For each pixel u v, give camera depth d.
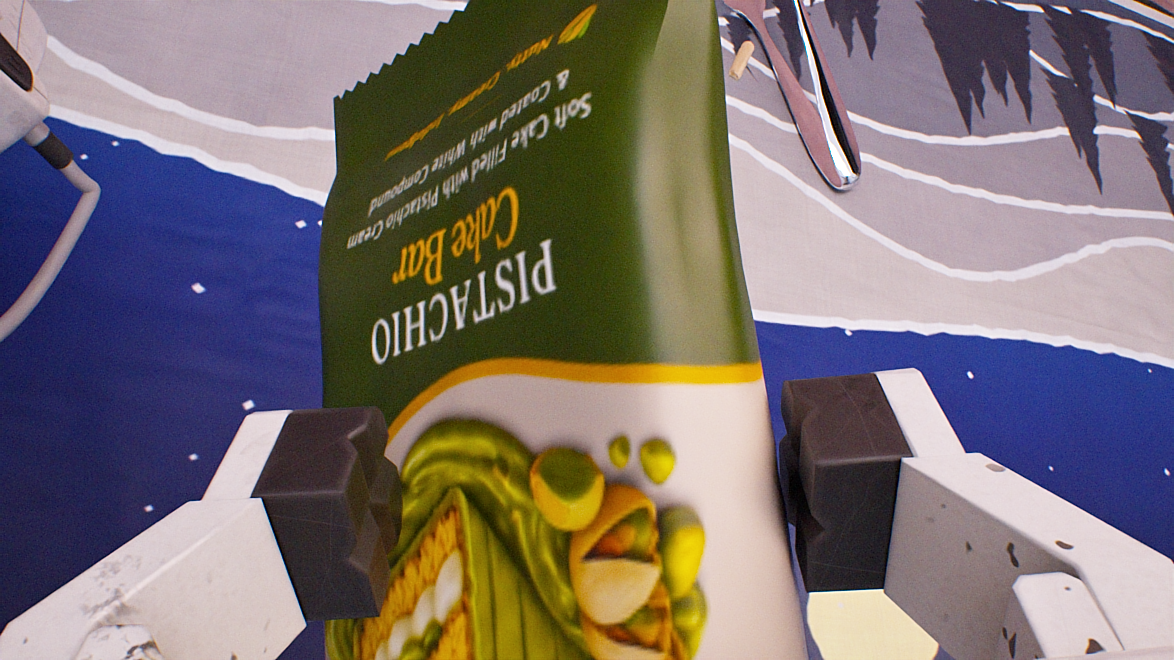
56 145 0.372
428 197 0.121
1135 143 0.861
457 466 0.106
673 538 0.087
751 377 0.096
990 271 0.713
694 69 0.103
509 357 0.103
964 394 0.652
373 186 0.135
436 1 0.635
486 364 0.106
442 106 0.134
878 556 0.092
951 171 0.746
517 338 0.103
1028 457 0.649
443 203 0.117
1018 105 0.817
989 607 0.081
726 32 0.721
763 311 0.620
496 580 0.100
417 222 0.120
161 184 0.513
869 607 0.556
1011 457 0.643
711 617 0.085
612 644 0.089
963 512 0.080
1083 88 0.867
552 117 0.105
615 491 0.091
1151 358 0.740
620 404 0.092
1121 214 0.805
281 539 0.091
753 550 0.089
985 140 0.779
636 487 0.089
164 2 0.562
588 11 0.113
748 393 0.095
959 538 0.081
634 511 0.089
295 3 0.595
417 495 0.110
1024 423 0.661
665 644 0.085
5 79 0.289
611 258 0.095
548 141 0.104
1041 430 0.664
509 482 0.101
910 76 0.779
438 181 0.120
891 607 0.561
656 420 0.090
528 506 0.099
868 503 0.089
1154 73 0.929
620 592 0.089
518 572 0.099
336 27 0.598
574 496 0.095
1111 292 0.756
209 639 0.085
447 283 0.114
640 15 0.103
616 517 0.090
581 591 0.092
